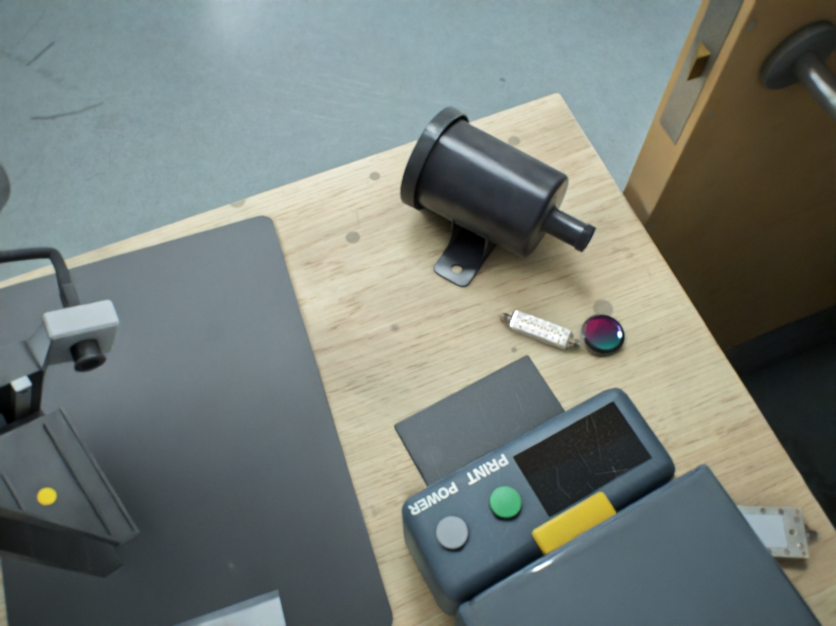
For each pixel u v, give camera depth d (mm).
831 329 1463
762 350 1376
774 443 549
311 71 1855
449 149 562
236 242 615
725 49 513
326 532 521
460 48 1885
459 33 1905
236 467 539
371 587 506
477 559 422
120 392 562
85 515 369
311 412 556
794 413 1496
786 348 1448
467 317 590
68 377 567
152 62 1868
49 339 422
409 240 619
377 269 608
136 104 1815
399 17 1928
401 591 508
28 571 510
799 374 1530
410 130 1782
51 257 452
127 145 1765
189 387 564
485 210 559
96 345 440
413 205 590
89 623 497
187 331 583
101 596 504
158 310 590
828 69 526
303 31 1909
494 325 587
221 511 527
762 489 535
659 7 1940
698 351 578
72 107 1811
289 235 621
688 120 580
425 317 590
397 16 1929
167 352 575
